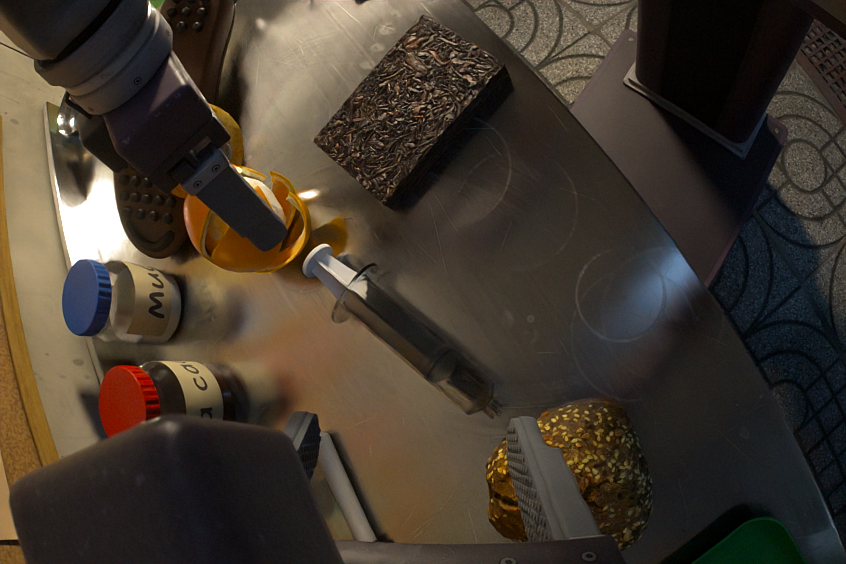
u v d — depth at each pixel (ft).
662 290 1.075
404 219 1.295
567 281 1.149
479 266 1.220
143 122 0.680
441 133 1.212
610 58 2.966
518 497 0.635
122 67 0.650
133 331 1.332
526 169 1.208
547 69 3.920
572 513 0.488
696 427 1.012
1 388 1.009
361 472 1.257
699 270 2.670
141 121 0.679
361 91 1.303
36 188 1.574
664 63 2.413
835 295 2.970
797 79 3.184
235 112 1.535
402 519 1.208
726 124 2.487
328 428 1.300
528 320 1.168
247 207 0.974
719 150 2.684
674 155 2.779
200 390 1.275
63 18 0.516
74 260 1.547
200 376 1.312
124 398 1.115
